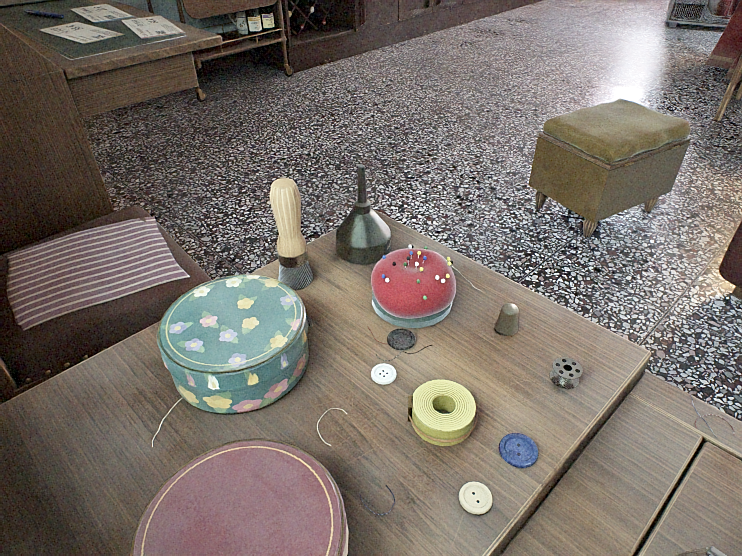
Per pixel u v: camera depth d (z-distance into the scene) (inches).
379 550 11.33
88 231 42.90
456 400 13.68
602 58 141.10
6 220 42.17
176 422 13.96
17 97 39.06
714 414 14.94
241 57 139.17
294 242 17.24
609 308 63.06
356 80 129.01
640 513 12.71
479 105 115.18
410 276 16.10
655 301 63.97
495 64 137.91
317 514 10.12
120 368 15.47
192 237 75.84
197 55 114.89
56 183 43.61
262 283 15.66
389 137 102.41
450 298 16.46
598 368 15.29
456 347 16.00
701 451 14.04
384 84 126.52
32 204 43.01
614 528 12.44
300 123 108.28
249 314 14.60
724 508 12.79
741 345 58.10
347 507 12.08
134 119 110.84
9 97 38.71
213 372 13.01
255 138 102.66
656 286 66.20
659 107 113.24
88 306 35.66
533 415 14.03
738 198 82.94
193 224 78.55
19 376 32.72
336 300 17.76
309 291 18.15
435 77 130.20
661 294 64.98
